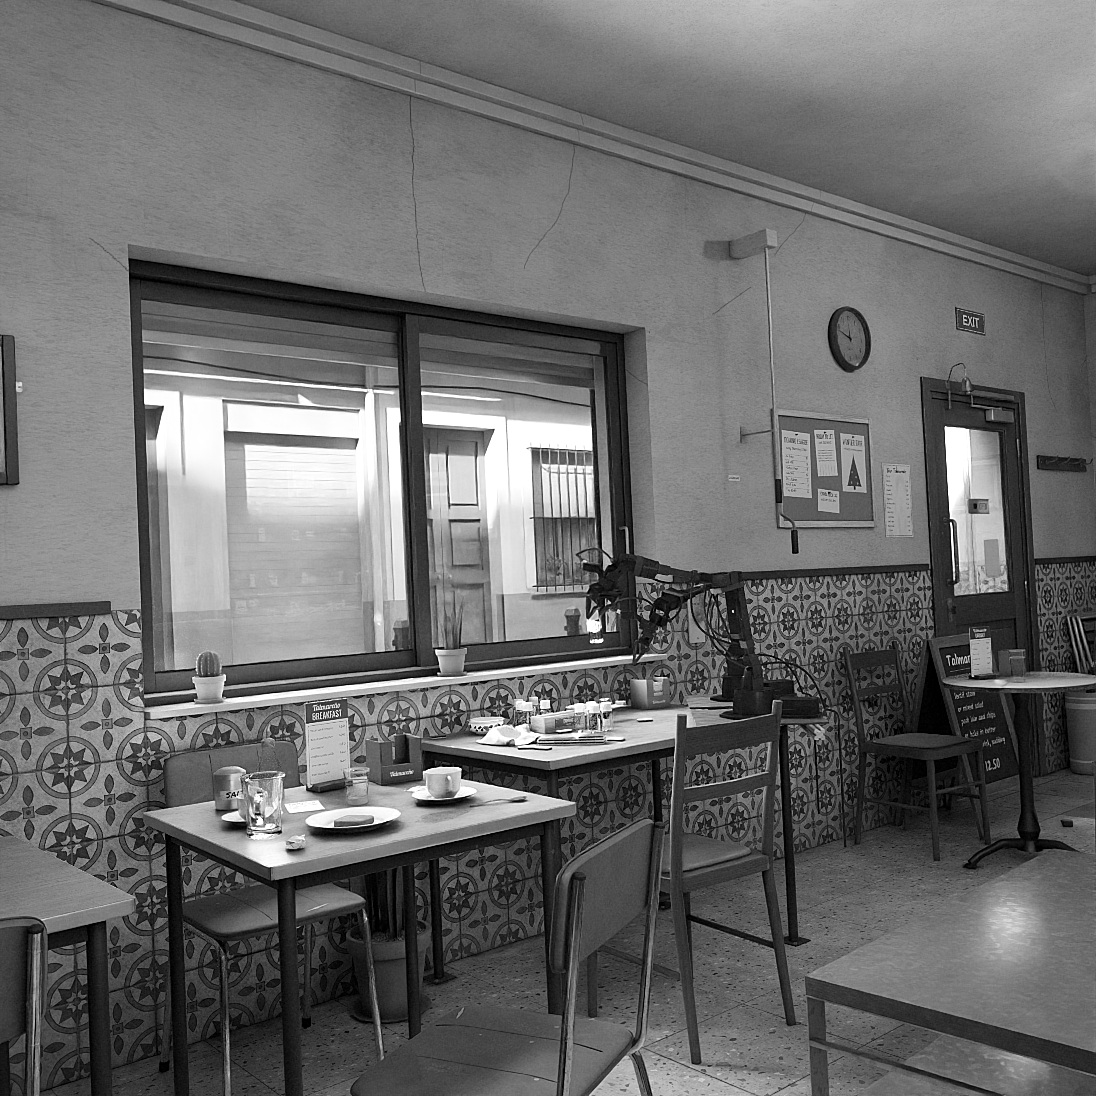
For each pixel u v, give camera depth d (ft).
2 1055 7.184
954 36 11.785
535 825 7.615
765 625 15.312
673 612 14.130
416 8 10.706
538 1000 10.483
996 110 13.772
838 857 15.160
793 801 15.515
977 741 15.412
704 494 14.629
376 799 8.157
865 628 16.858
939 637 16.647
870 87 12.943
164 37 10.139
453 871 11.738
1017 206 17.551
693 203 14.782
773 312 15.783
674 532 14.218
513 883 12.248
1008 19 11.469
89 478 9.506
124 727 9.591
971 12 11.287
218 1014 10.003
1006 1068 7.484
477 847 7.309
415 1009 9.167
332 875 6.652
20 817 9.015
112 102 9.799
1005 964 6.918
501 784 12.210
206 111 10.368
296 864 6.373
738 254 15.090
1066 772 20.409
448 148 12.181
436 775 7.872
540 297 12.941
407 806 7.841
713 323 14.923
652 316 14.156
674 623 14.132
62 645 9.293
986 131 14.430
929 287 18.561
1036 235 19.172
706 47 11.773
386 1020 10.135
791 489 15.779
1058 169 15.966
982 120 14.064
